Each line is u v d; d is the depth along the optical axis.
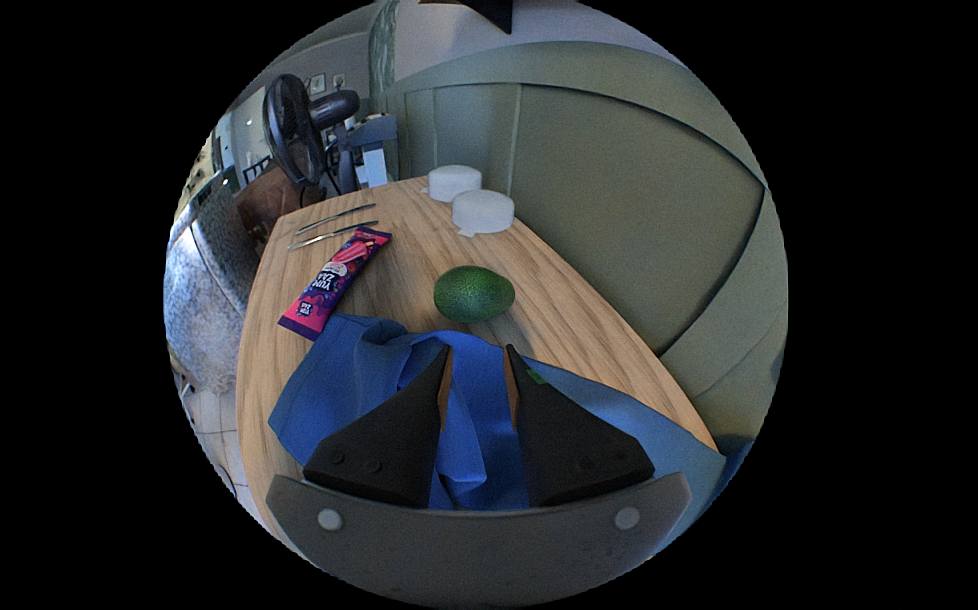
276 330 0.227
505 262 0.322
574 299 0.281
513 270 0.312
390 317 0.252
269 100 0.264
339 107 0.474
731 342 0.147
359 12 0.878
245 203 1.040
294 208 1.262
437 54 0.479
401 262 0.315
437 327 0.247
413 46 0.595
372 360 0.153
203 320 0.556
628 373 0.213
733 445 0.124
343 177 0.654
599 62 0.161
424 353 0.191
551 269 0.317
